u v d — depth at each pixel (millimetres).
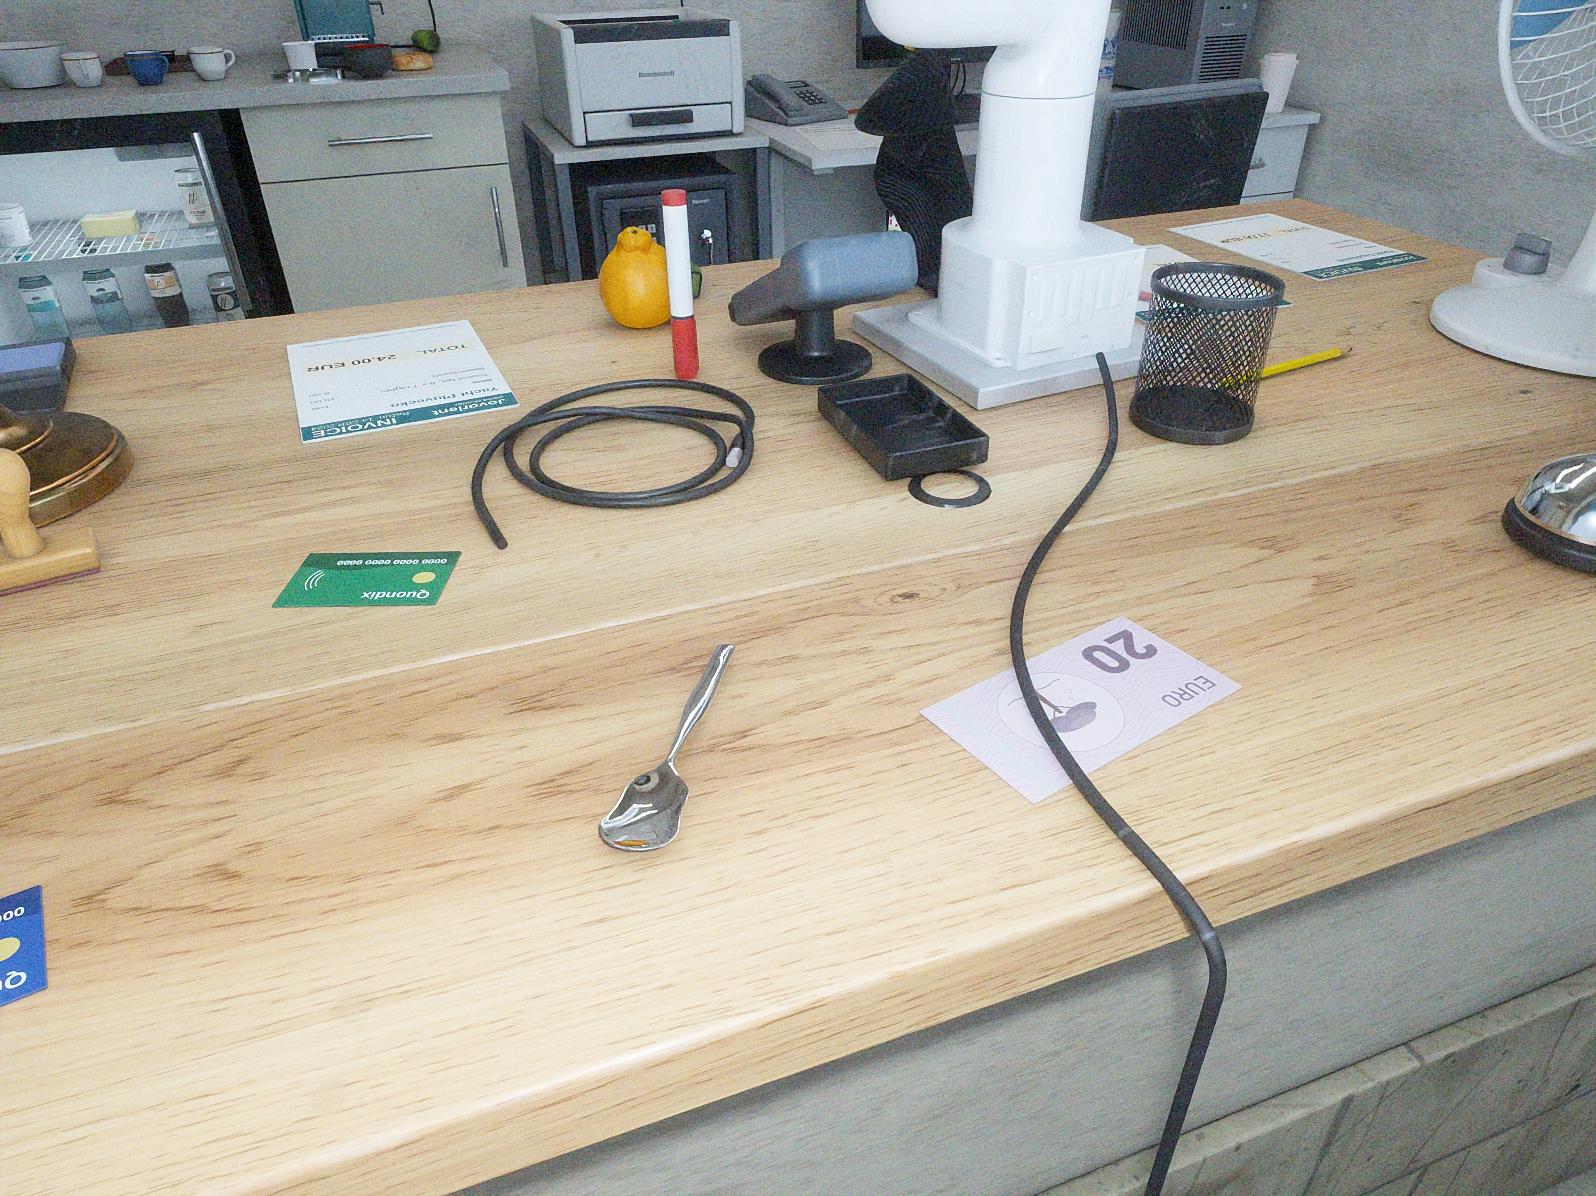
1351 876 445
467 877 404
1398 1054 870
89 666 519
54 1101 330
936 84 906
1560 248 2275
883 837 419
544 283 2991
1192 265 725
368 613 555
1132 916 401
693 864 409
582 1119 347
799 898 394
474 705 491
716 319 937
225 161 2130
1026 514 636
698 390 802
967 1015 626
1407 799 434
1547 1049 950
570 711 487
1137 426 736
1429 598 556
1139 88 3051
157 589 577
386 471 694
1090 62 728
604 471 690
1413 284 998
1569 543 575
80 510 654
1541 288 868
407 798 440
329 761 460
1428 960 815
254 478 688
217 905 394
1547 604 550
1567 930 882
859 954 373
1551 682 496
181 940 381
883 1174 688
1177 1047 742
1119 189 2073
